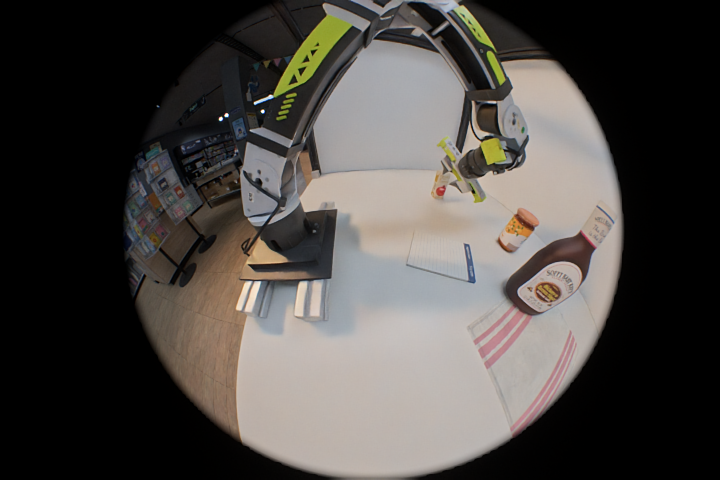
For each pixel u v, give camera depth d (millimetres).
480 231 315
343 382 103
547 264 96
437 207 404
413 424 55
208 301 605
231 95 863
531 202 308
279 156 112
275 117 82
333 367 117
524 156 139
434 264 234
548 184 221
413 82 399
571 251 62
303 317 139
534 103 146
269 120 82
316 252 191
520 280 141
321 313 146
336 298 194
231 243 1182
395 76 377
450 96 440
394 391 94
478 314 159
